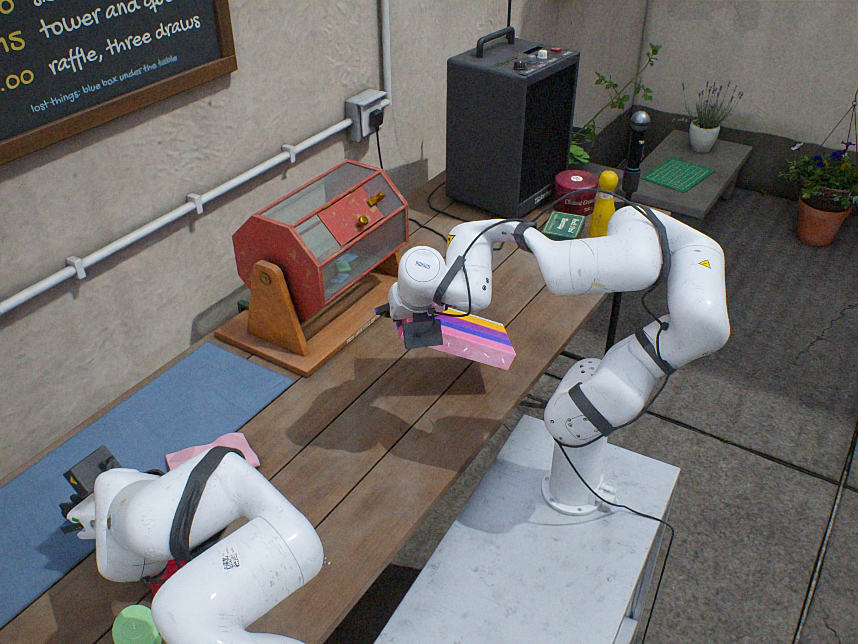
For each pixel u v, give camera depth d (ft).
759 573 7.069
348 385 5.456
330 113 6.734
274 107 6.125
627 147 14.152
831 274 11.108
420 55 7.621
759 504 7.719
